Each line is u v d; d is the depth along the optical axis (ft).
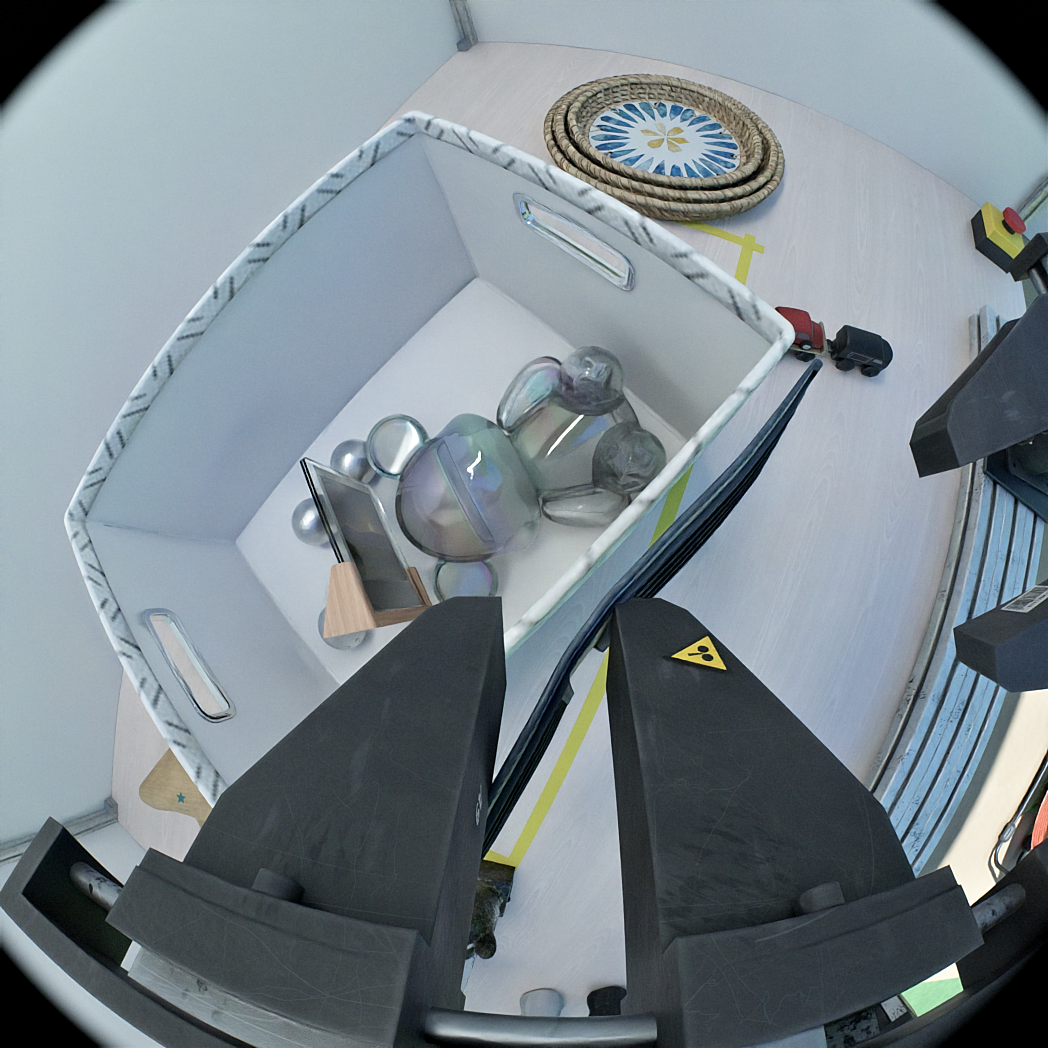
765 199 1.303
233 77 0.842
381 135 0.739
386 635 1.297
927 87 0.788
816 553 1.170
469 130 0.699
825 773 0.167
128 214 0.851
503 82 1.543
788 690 1.139
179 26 0.524
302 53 0.986
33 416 0.840
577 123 1.305
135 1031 0.473
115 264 0.906
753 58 1.206
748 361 0.723
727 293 0.619
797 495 1.195
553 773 1.208
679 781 0.178
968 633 0.278
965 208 1.160
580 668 1.233
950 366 1.140
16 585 0.904
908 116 1.008
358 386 1.393
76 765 1.223
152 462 0.918
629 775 0.215
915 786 0.910
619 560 1.251
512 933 1.155
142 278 1.029
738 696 0.223
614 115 1.358
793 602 1.166
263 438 1.210
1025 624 0.224
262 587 1.378
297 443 1.355
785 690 1.141
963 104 0.724
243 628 1.130
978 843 2.723
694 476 1.245
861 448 1.176
